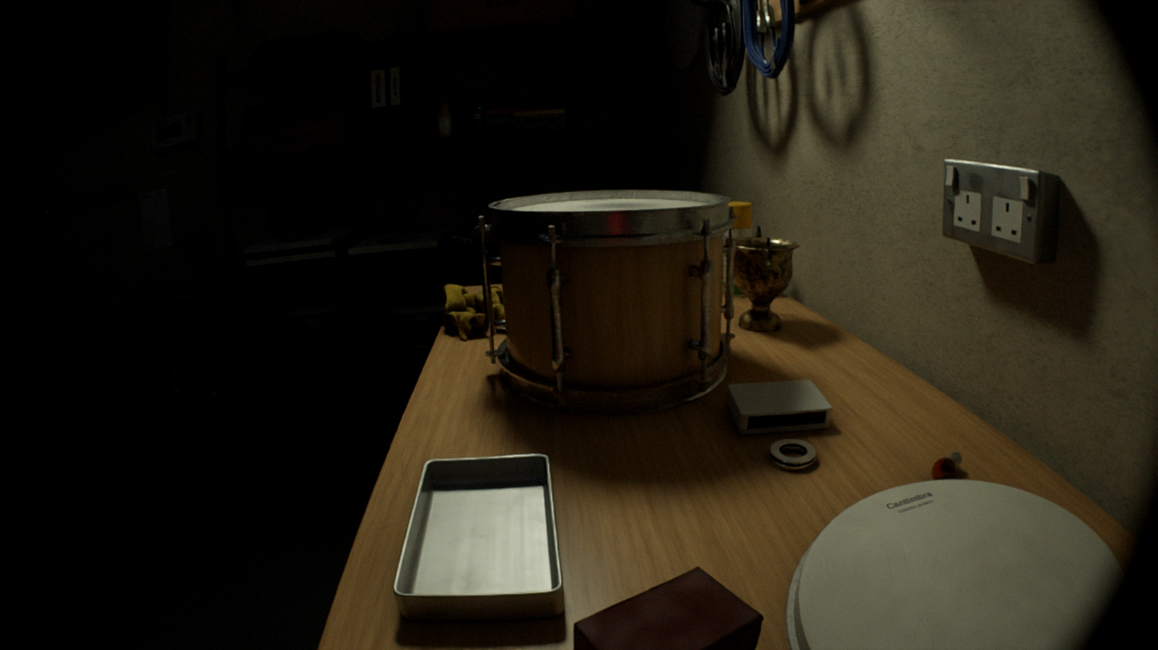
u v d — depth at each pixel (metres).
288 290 2.285
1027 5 0.315
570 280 0.526
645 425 0.523
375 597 0.299
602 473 0.445
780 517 0.367
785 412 0.481
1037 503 0.280
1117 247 0.277
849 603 0.247
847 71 0.687
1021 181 0.354
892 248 0.649
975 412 0.490
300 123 1.774
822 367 0.629
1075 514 0.276
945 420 0.467
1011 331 0.431
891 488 0.350
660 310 0.532
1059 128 0.325
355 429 2.017
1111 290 0.288
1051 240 0.353
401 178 2.230
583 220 0.499
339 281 2.324
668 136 1.748
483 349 0.749
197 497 1.745
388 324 2.029
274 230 2.198
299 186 2.184
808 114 0.831
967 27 0.416
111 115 1.914
